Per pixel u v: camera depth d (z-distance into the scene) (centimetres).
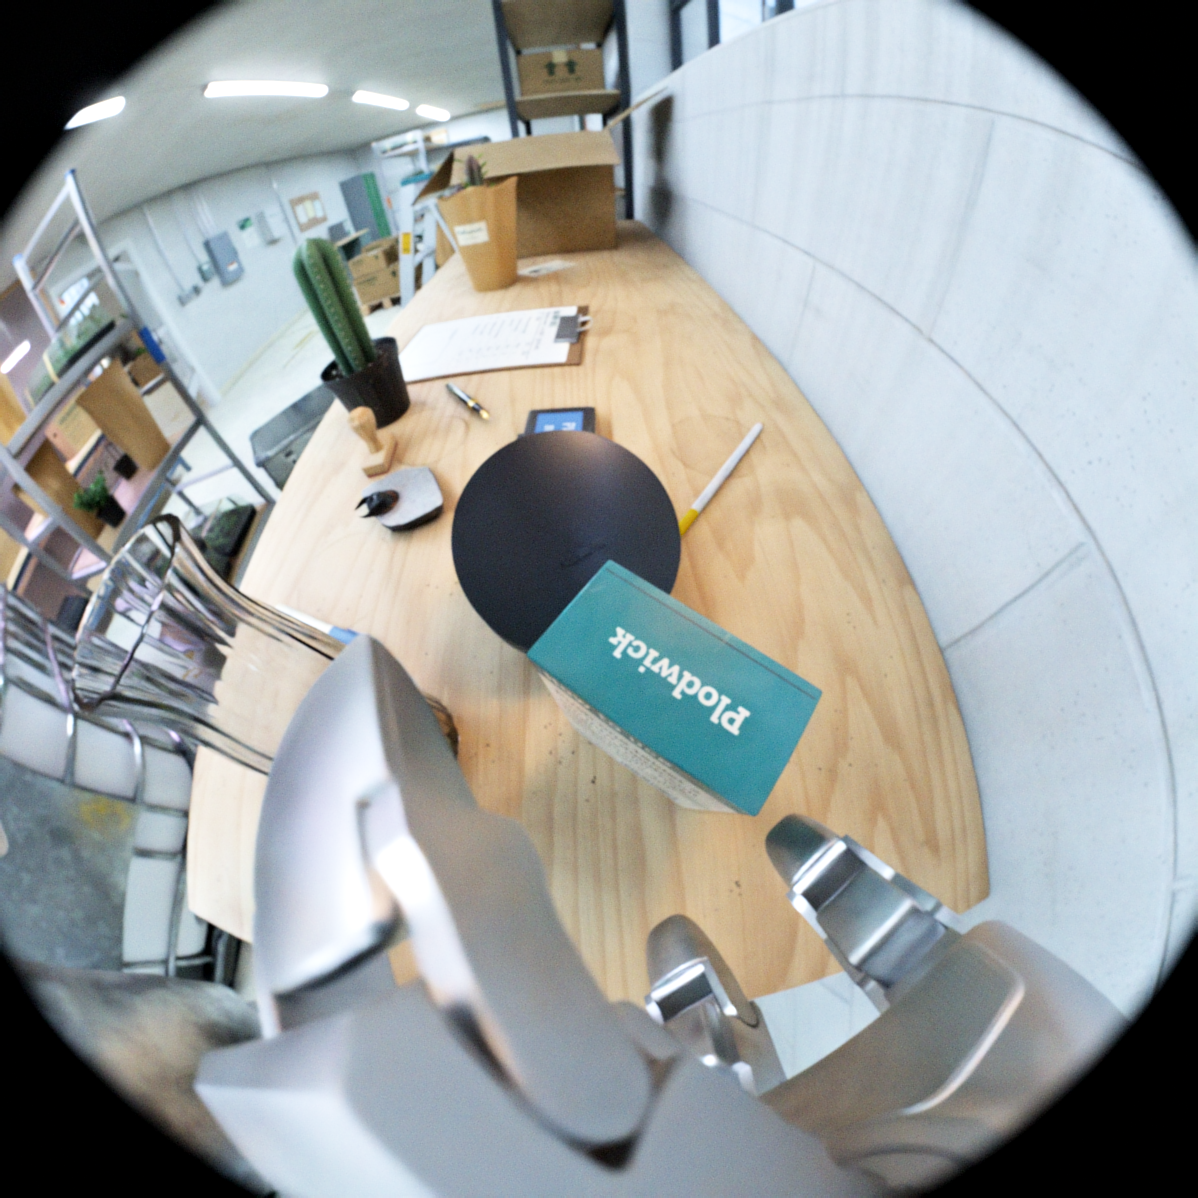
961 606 22.2
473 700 25.1
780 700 10.8
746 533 30.6
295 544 33.8
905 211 16.1
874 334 26.4
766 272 42.0
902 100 8.2
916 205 14.7
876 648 24.7
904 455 26.8
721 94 29.5
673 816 20.7
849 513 31.1
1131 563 7.6
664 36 43.3
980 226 10.5
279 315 334.8
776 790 20.8
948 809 17.9
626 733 11.2
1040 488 13.8
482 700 25.1
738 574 28.7
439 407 43.2
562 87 70.0
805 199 27.3
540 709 24.6
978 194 9.0
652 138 68.1
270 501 139.5
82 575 63.8
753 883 18.1
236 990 54.1
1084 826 8.3
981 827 16.5
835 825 19.1
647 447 36.4
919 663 23.6
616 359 45.9
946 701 21.9
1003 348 13.6
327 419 45.8
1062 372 9.8
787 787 20.8
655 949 9.9
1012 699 16.7
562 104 85.3
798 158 24.4
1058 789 11.2
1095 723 9.5
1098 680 9.8
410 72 125.8
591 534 23.7
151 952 32.0
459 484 35.6
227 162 131.1
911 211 15.5
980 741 19.2
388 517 32.0
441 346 52.2
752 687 11.1
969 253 12.7
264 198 230.4
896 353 24.4
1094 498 9.8
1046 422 12.2
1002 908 12.2
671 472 34.5
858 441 33.2
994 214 8.9
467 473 36.3
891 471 29.0
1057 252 6.2
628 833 20.4
